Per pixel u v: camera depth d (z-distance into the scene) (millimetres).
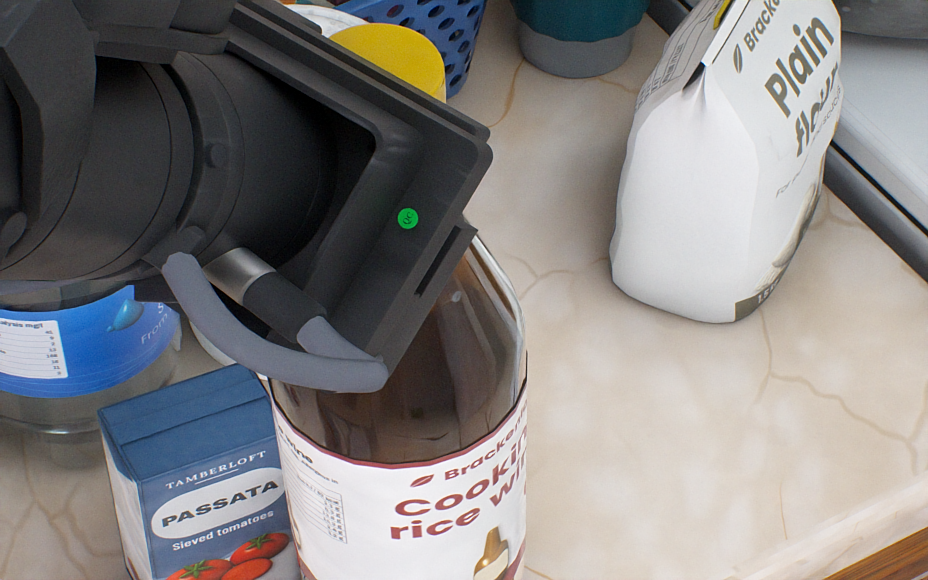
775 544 1146
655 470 1171
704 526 1152
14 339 1074
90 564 1133
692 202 1153
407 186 568
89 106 467
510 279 1241
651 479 1168
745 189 1141
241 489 1039
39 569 1131
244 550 1078
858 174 1281
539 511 1155
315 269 558
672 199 1156
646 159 1146
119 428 1018
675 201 1157
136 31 483
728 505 1159
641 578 1134
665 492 1163
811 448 1180
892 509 1164
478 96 1319
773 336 1222
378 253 572
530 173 1285
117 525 1147
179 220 533
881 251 1257
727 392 1200
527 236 1259
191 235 534
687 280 1196
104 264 525
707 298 1206
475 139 566
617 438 1182
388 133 554
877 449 1181
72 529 1145
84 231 506
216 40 507
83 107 464
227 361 1200
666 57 1146
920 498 1169
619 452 1177
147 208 518
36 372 1094
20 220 464
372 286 572
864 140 1258
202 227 539
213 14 504
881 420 1191
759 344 1219
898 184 1248
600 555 1141
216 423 1022
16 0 440
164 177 519
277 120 557
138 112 512
